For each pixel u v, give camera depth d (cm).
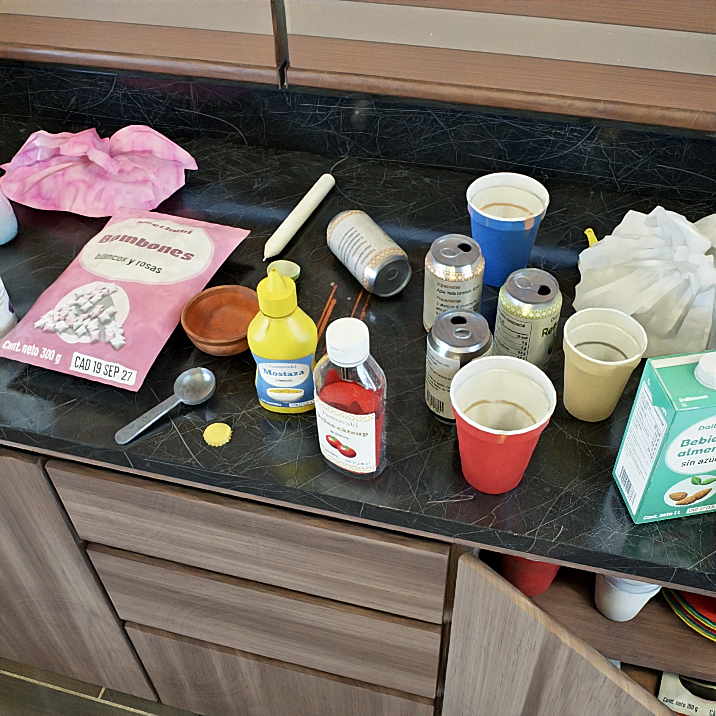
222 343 94.4
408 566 91.7
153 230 108.1
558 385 94.4
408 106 119.5
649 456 75.7
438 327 84.3
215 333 100.6
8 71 133.7
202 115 129.9
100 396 95.3
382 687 118.8
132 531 103.4
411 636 103.3
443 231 114.7
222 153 130.3
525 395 82.6
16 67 132.7
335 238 106.5
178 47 119.2
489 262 103.3
